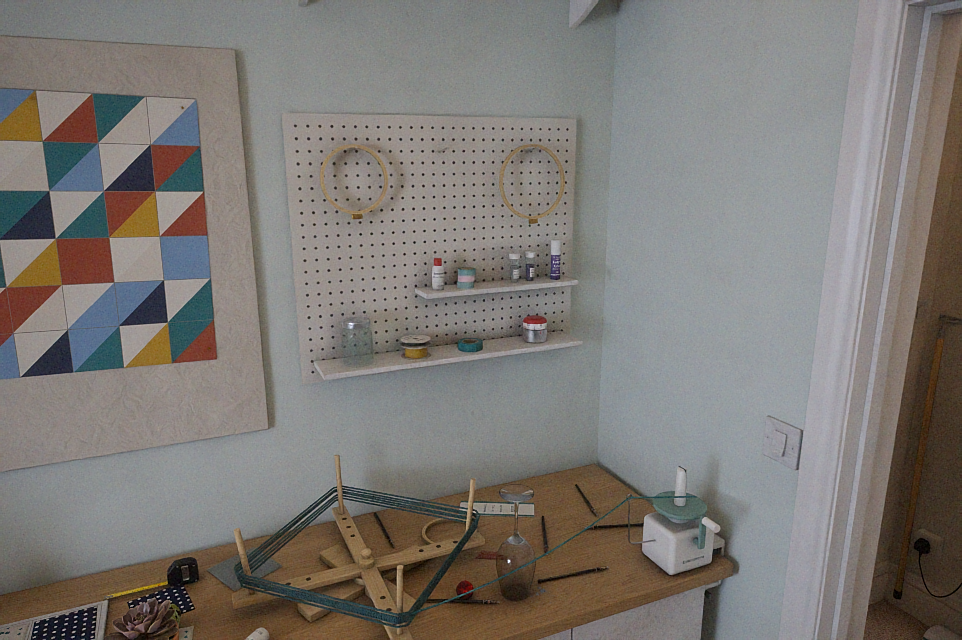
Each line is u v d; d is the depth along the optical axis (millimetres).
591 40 1693
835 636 1348
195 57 1335
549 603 1364
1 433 1347
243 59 1384
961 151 2354
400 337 1644
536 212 1719
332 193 1499
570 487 1835
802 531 1323
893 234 1150
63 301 1337
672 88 1549
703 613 1647
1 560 1414
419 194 1581
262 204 1462
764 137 1327
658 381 1708
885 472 1309
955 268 2412
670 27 1534
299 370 1580
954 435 2478
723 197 1441
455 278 1668
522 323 1777
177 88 1334
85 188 1308
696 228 1526
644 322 1735
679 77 1524
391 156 1534
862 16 1101
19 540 1419
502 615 1329
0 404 1335
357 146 1473
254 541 1586
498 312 1740
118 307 1379
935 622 2601
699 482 1608
